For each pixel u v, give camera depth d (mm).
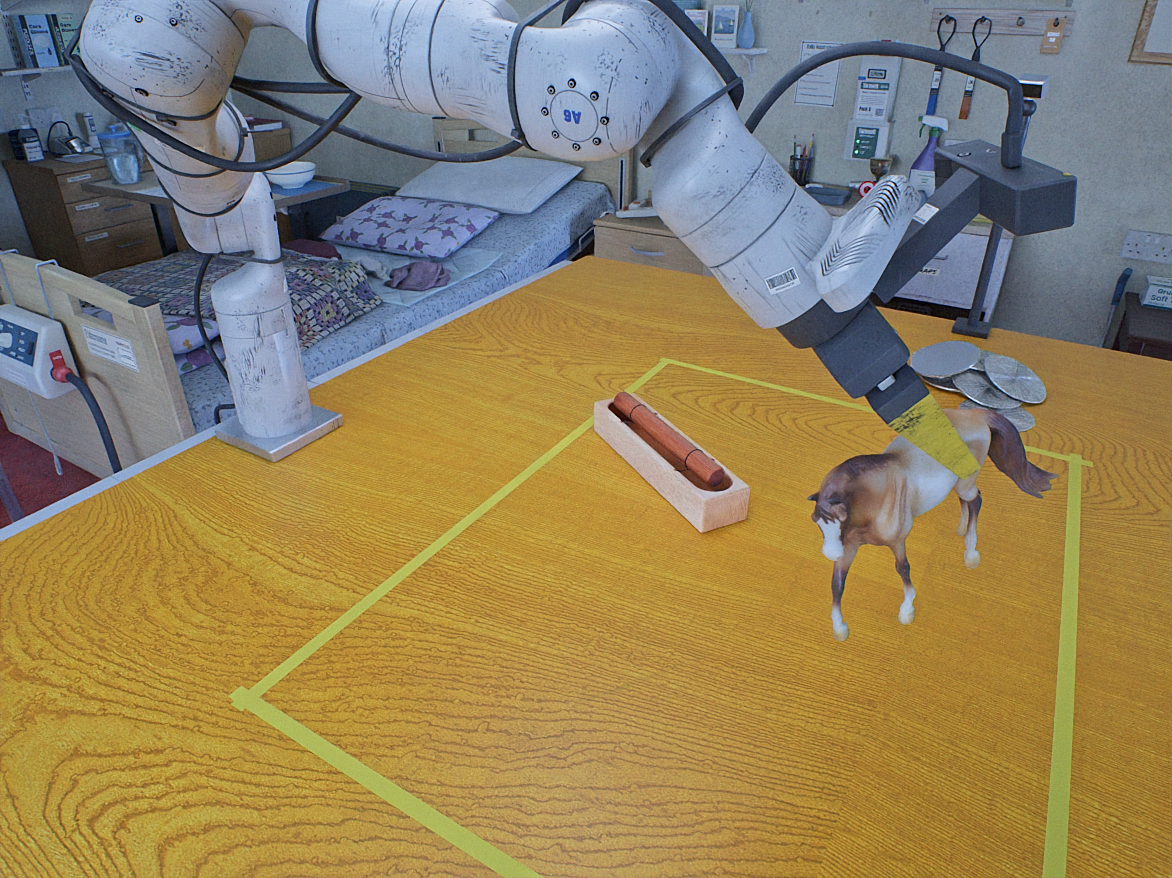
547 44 376
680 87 428
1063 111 2330
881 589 763
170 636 709
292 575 787
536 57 381
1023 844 526
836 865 516
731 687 655
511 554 816
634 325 1392
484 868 516
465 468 967
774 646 697
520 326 1391
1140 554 806
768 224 421
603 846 530
